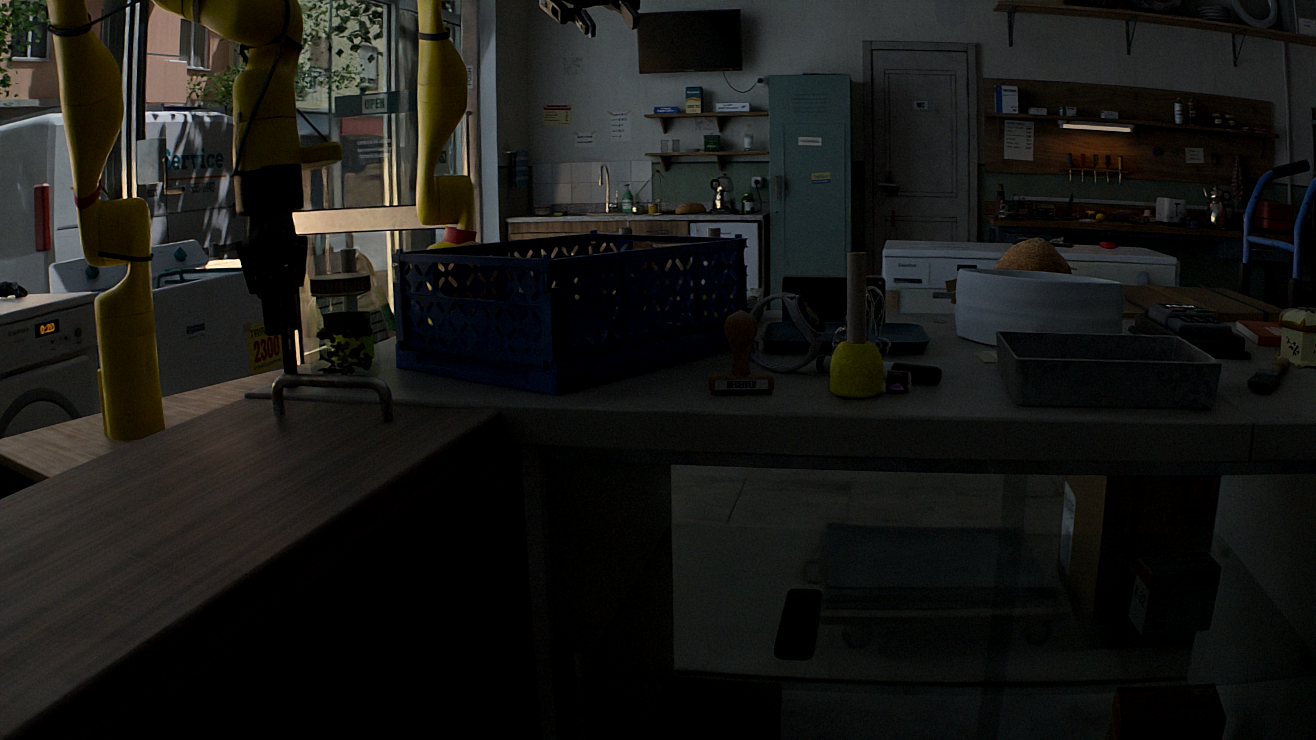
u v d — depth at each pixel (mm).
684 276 1095
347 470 727
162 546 556
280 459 754
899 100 6700
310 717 1063
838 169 6440
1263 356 1099
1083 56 6402
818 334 1034
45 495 638
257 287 951
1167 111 6324
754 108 6936
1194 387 839
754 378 946
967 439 850
